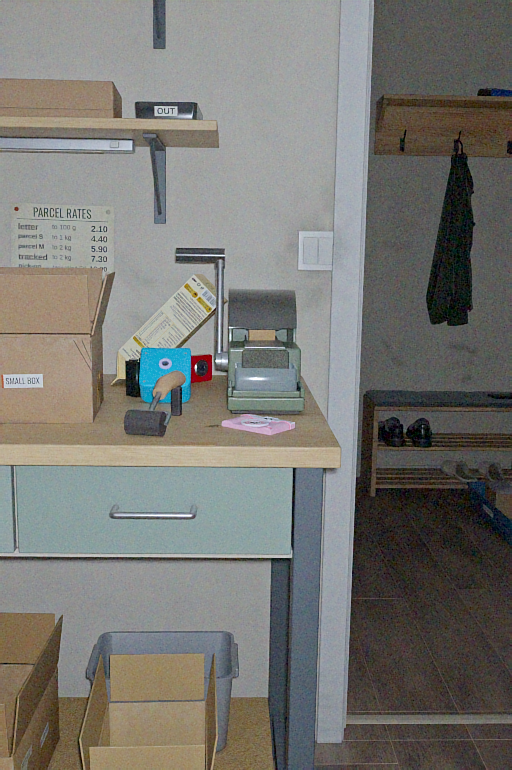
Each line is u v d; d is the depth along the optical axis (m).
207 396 1.464
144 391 1.371
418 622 2.495
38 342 1.199
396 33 3.722
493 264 3.919
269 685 1.776
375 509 3.571
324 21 1.613
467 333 3.974
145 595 1.814
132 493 1.142
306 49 1.622
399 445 3.711
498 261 3.917
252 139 1.649
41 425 1.209
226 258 1.689
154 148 1.495
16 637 1.615
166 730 1.557
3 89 1.420
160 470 1.137
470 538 3.230
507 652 2.315
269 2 1.604
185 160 1.653
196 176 1.659
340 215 1.667
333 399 1.733
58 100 1.429
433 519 3.451
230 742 1.642
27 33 1.602
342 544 1.791
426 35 3.728
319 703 1.856
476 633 2.428
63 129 1.412
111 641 1.737
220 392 1.506
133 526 1.150
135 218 1.670
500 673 2.200
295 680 1.197
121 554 1.172
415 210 3.864
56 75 1.617
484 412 4.046
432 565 2.947
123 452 1.099
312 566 1.167
